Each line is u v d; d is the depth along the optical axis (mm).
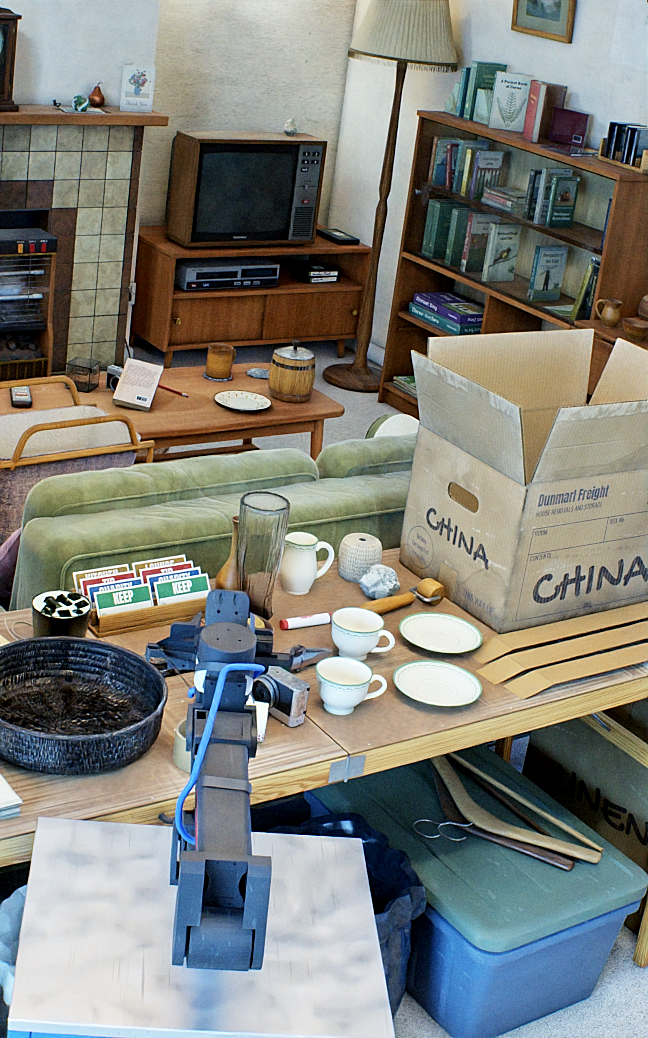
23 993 1527
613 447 2467
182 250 5765
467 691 2301
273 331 6132
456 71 5763
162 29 5796
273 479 2834
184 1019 1526
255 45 6056
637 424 2461
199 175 5685
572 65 5235
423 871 2626
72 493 2601
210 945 1370
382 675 2339
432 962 2642
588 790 3048
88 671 2184
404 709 2249
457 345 2632
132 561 2577
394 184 6180
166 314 5804
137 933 1646
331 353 6474
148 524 2613
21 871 2927
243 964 1379
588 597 2604
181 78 5930
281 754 2089
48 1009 1510
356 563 2616
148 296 5911
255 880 1368
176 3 5783
